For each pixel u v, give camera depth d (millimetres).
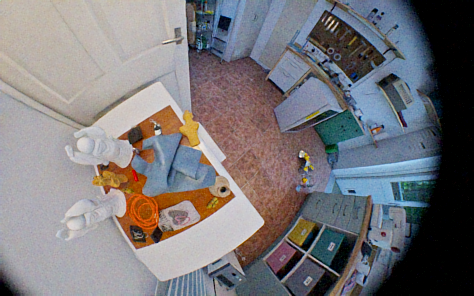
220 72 1777
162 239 214
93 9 128
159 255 179
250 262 478
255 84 1664
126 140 372
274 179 974
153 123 409
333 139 867
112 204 214
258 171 1041
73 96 308
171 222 235
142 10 234
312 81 638
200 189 303
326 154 1004
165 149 271
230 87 1605
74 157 134
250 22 1146
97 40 223
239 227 232
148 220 246
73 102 320
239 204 273
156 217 238
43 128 169
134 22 261
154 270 138
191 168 279
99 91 404
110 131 393
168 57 517
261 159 1102
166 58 516
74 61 211
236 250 603
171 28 370
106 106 507
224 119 1347
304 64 879
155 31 348
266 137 1225
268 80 1714
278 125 1300
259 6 864
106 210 177
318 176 870
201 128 416
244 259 506
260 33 1477
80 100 347
